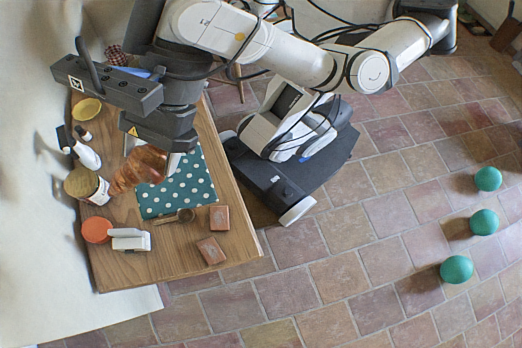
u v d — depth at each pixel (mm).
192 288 1417
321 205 1601
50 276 546
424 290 1423
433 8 443
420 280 1446
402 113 1858
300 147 1364
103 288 706
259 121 1036
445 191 1650
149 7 285
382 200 1619
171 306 1376
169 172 456
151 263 739
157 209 793
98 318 665
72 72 254
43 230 592
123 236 692
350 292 1424
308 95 906
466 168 1718
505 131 1856
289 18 710
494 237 1539
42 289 495
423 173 1692
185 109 399
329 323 1361
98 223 746
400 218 1581
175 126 391
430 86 1972
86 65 235
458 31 2315
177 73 337
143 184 820
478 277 1445
